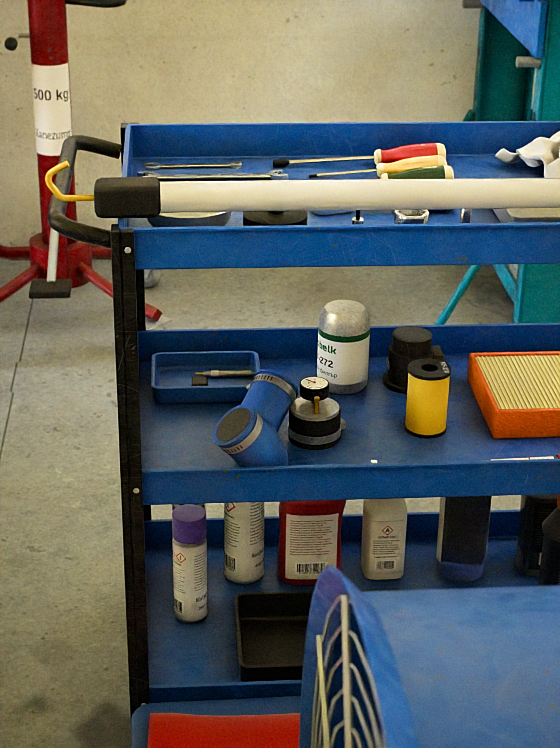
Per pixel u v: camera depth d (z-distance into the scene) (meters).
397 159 2.059
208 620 2.208
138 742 1.898
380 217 1.875
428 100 3.829
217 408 2.095
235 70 3.753
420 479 1.866
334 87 3.794
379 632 0.848
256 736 1.897
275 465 1.852
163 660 2.116
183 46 3.715
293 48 3.739
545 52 3.060
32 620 2.405
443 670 0.814
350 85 3.795
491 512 2.413
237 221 1.853
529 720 0.771
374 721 0.845
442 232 1.713
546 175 2.013
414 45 3.759
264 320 3.547
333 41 3.738
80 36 3.683
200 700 2.001
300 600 2.199
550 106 3.114
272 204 1.710
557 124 2.115
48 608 2.437
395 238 1.712
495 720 0.771
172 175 2.001
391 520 2.264
